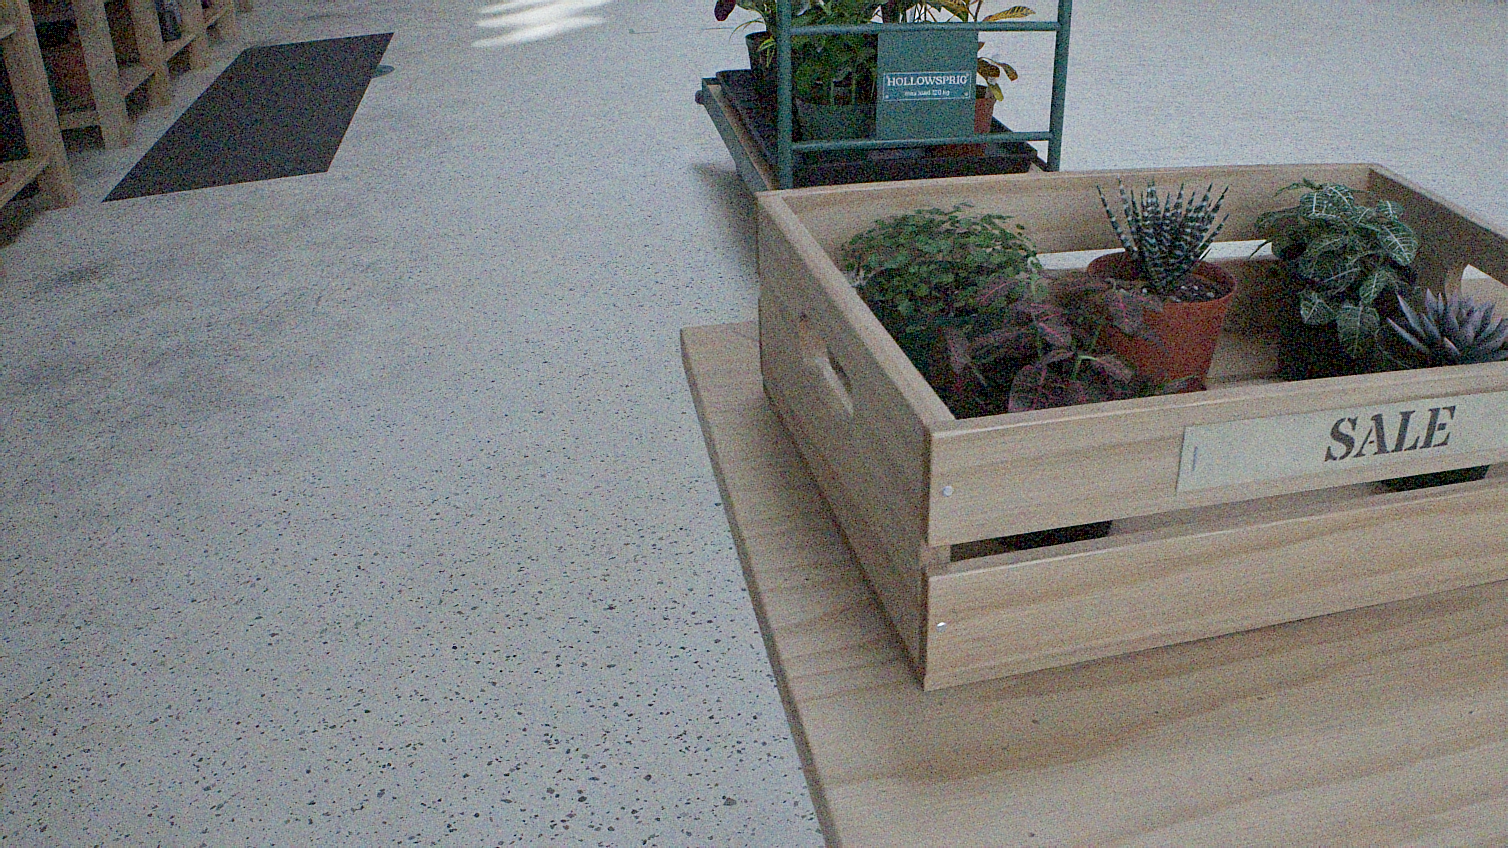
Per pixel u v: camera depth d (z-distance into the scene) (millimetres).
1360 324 661
